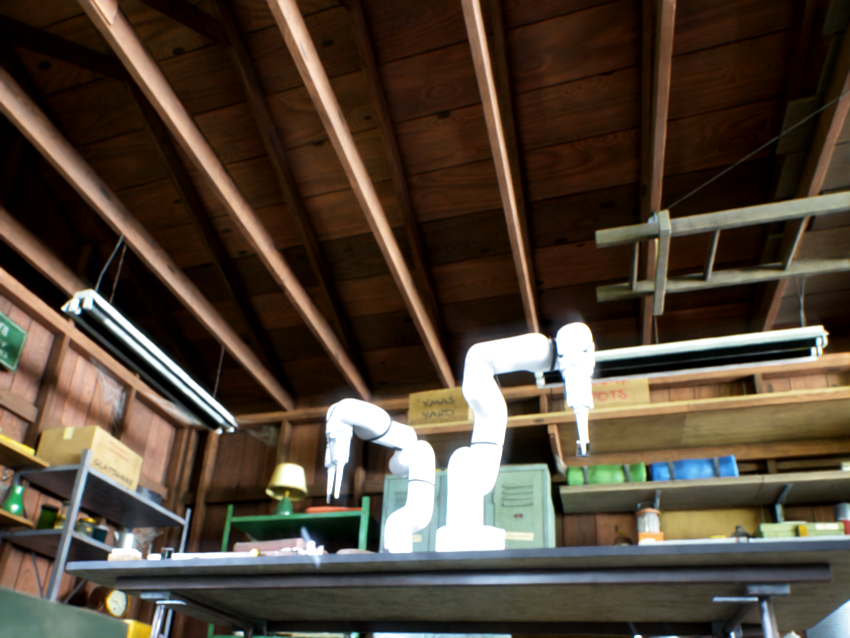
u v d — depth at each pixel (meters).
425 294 3.898
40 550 3.559
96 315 2.938
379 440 2.014
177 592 1.833
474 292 3.983
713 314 3.838
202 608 1.864
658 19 2.186
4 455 3.273
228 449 4.918
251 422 4.825
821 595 1.424
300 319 4.346
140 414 4.606
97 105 3.497
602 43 2.929
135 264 4.167
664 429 3.545
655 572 1.295
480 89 2.371
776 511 3.502
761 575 1.234
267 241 3.281
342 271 4.021
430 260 3.870
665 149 3.214
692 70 2.951
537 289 3.900
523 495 3.481
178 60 3.265
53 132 2.783
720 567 1.261
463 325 4.175
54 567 3.163
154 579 1.659
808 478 3.202
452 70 3.105
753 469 3.659
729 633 1.679
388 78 3.174
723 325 3.881
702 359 3.050
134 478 3.807
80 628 0.958
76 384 4.054
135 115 3.505
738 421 3.413
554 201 3.492
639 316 3.869
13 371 3.509
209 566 1.534
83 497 3.763
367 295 4.122
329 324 4.338
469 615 1.873
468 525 1.428
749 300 3.736
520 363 1.570
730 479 3.313
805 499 3.427
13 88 2.598
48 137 2.755
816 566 1.212
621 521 3.827
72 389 4.021
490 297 3.998
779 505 3.503
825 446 3.506
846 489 3.277
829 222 3.012
